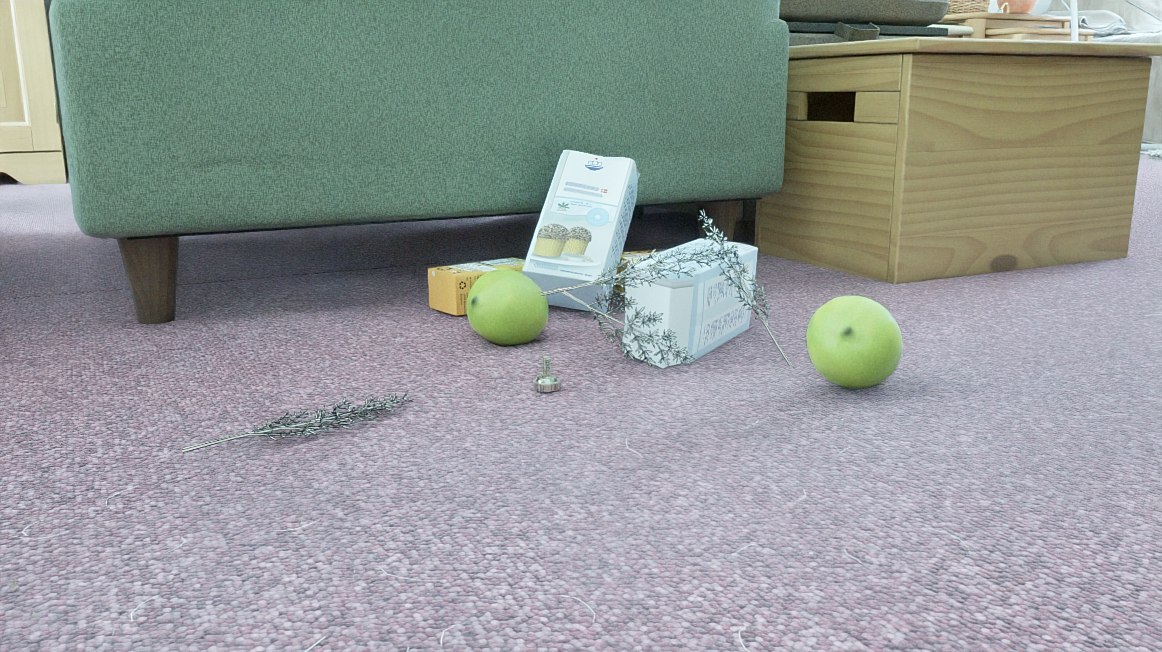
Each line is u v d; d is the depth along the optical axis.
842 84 1.148
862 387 0.694
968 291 1.063
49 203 1.984
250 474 0.559
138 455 0.589
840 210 1.174
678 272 0.742
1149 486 0.536
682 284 0.756
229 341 0.862
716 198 1.140
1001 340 0.852
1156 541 0.470
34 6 2.325
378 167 0.943
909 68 1.053
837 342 0.673
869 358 0.668
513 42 0.977
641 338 0.771
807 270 1.193
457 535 0.480
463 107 0.967
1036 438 0.611
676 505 0.514
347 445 0.604
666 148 1.084
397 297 1.046
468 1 0.947
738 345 0.840
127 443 0.610
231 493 0.532
